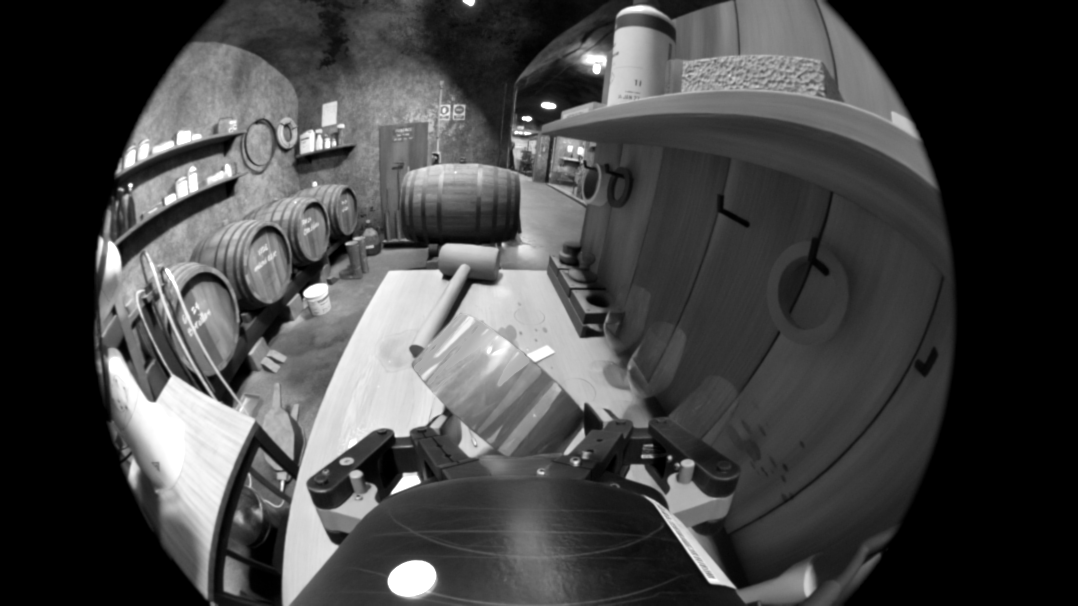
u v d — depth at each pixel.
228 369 0.901
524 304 0.585
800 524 0.096
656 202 0.378
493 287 0.636
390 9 0.976
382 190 2.696
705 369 0.289
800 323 0.158
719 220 0.257
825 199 0.112
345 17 0.853
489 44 1.758
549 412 0.137
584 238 0.680
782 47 0.073
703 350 0.295
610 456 0.078
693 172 0.286
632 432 0.107
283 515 0.473
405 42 1.528
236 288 0.978
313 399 1.185
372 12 0.932
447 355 0.146
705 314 0.293
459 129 2.504
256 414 0.955
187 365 0.489
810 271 0.144
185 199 0.609
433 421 0.137
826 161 0.065
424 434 0.106
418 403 0.341
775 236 0.181
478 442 0.305
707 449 0.072
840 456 0.088
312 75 1.488
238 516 0.386
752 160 0.175
